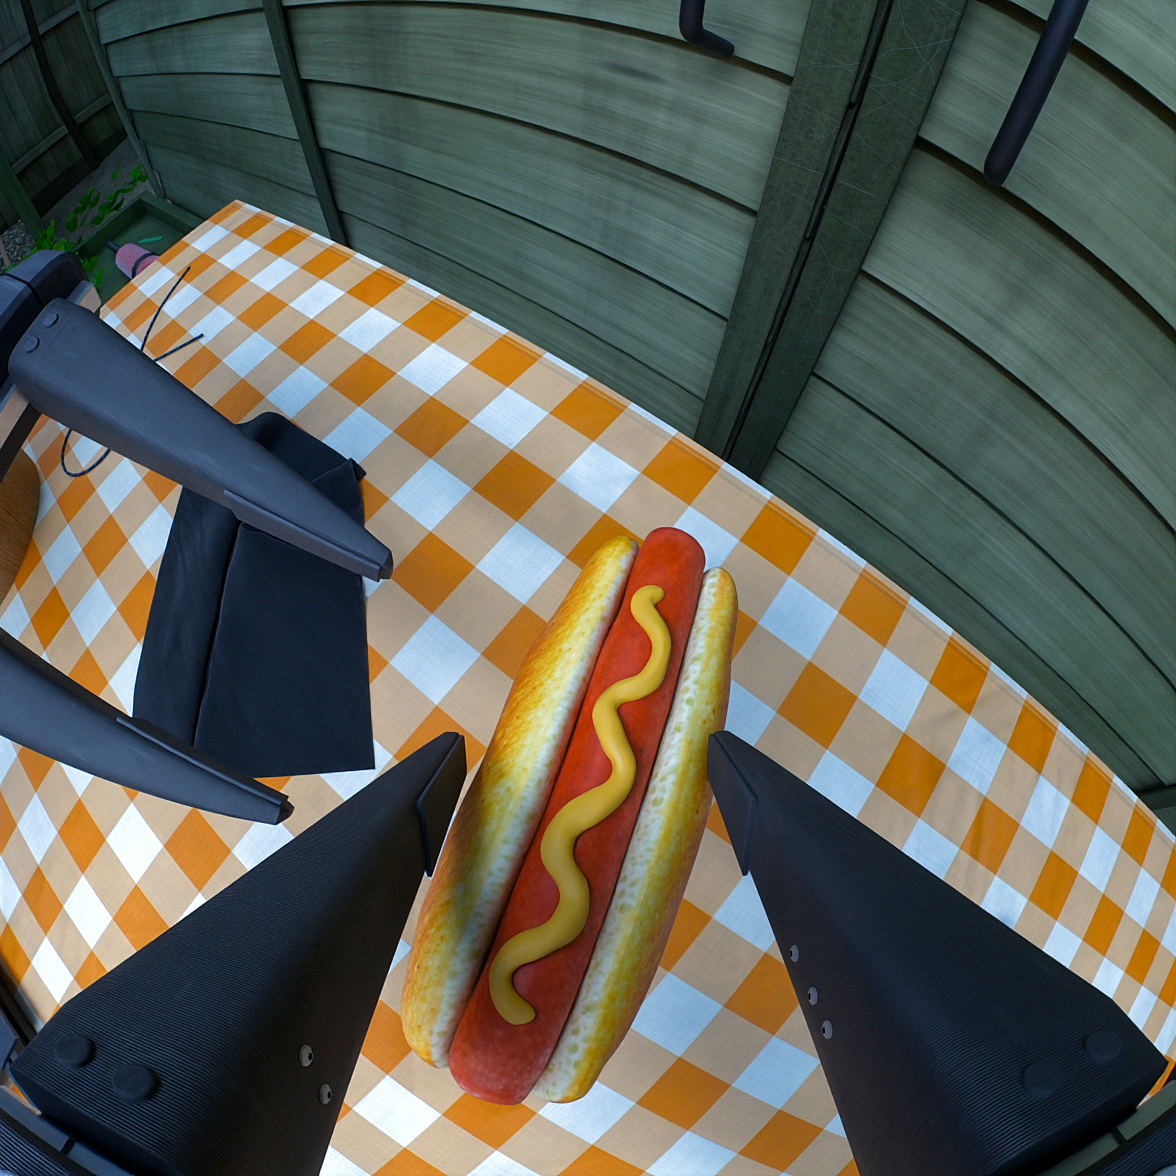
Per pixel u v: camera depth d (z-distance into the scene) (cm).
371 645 35.3
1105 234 20.8
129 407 10.2
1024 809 31.9
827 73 24.5
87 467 40.0
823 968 6.0
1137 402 26.8
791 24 23.7
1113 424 29.2
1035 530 41.0
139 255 93.7
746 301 44.5
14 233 171.8
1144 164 15.8
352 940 6.2
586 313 61.0
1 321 8.5
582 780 12.4
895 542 57.4
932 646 36.2
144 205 110.2
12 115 129.2
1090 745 52.9
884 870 6.7
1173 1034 22.4
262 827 30.8
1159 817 49.4
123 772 8.9
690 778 13.0
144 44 59.1
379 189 64.7
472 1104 25.1
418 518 38.5
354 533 11.9
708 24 26.6
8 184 111.8
